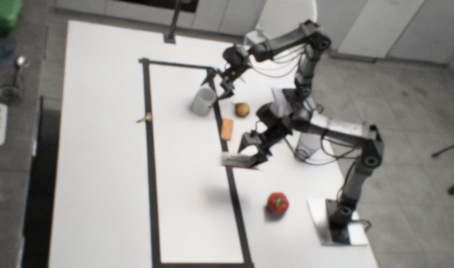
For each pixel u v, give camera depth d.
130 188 1.664
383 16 3.660
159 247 1.549
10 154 1.454
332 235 1.760
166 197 1.683
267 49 1.882
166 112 1.955
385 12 3.633
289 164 1.964
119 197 1.628
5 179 1.395
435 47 3.997
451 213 3.187
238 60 1.861
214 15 3.393
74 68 1.967
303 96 2.097
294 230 1.751
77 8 3.185
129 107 1.913
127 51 2.132
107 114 1.856
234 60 1.851
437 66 4.276
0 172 1.405
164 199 1.675
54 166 2.540
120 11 3.250
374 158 1.522
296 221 1.781
